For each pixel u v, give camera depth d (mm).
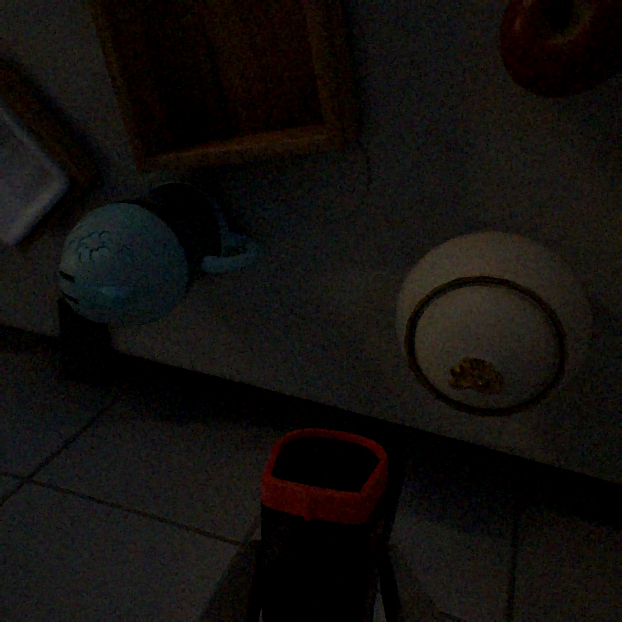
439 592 523
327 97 417
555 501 623
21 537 544
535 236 463
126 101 462
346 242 509
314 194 502
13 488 591
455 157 459
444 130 455
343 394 563
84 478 604
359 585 224
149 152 480
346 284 522
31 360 766
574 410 503
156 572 520
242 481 612
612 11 346
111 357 638
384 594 242
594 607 526
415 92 451
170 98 496
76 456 629
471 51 432
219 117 489
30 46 531
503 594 527
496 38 425
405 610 212
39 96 545
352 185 490
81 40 515
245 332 571
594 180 438
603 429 502
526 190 453
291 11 445
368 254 507
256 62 465
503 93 435
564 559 564
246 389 742
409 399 544
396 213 487
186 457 636
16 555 529
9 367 751
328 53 408
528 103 433
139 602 497
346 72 440
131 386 735
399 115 460
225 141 486
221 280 558
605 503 627
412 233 489
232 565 532
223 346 584
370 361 542
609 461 510
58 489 593
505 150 448
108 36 448
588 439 509
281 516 221
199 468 624
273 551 226
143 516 568
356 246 507
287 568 225
